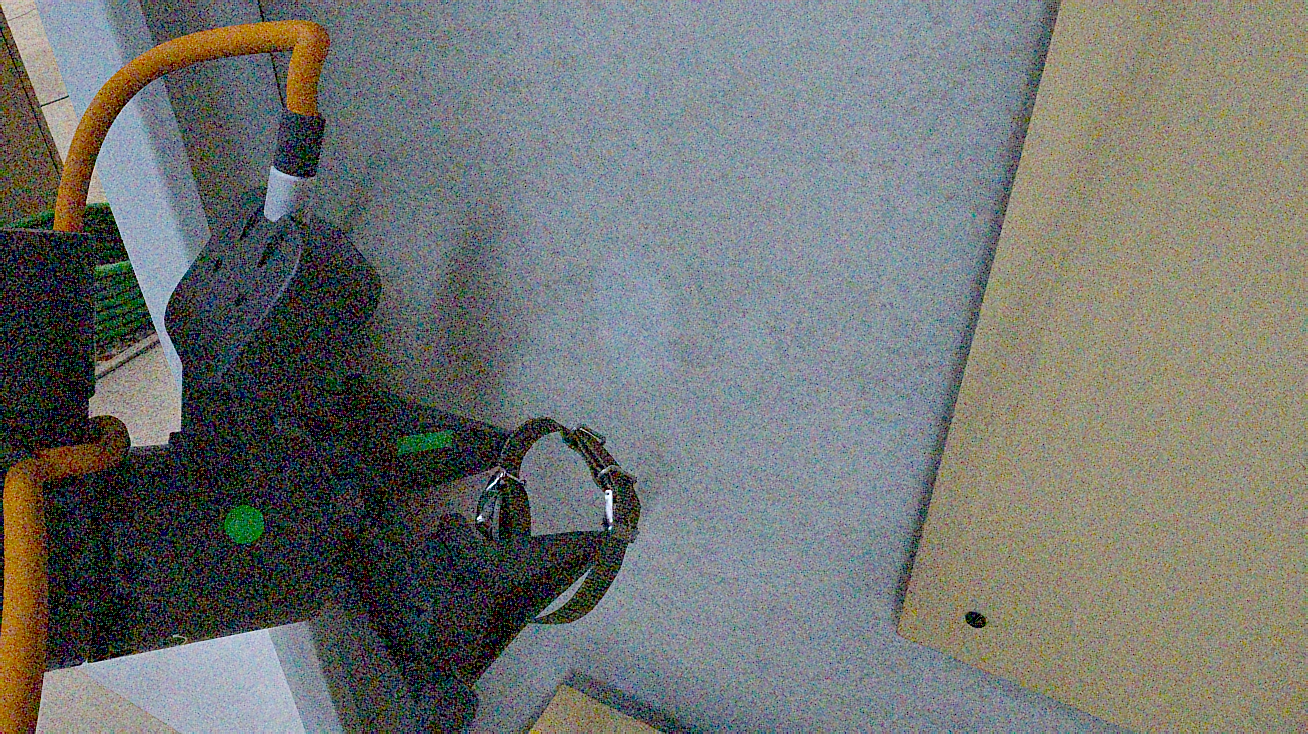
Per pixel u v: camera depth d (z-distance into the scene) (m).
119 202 0.408
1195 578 0.339
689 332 0.414
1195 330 0.292
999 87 0.298
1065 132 0.279
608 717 0.559
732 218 0.372
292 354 0.236
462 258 0.458
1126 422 0.319
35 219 1.870
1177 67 0.256
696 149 0.363
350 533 0.287
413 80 0.412
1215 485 0.316
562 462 0.506
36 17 3.243
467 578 0.261
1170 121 0.264
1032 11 0.282
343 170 0.465
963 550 0.383
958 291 0.343
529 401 0.492
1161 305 0.293
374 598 0.276
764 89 0.336
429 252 0.467
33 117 1.895
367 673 0.672
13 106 1.855
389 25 0.402
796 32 0.320
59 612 0.230
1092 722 0.425
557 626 0.598
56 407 0.234
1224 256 0.276
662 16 0.340
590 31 0.357
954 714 0.466
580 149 0.389
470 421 0.364
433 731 0.244
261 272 0.234
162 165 0.380
